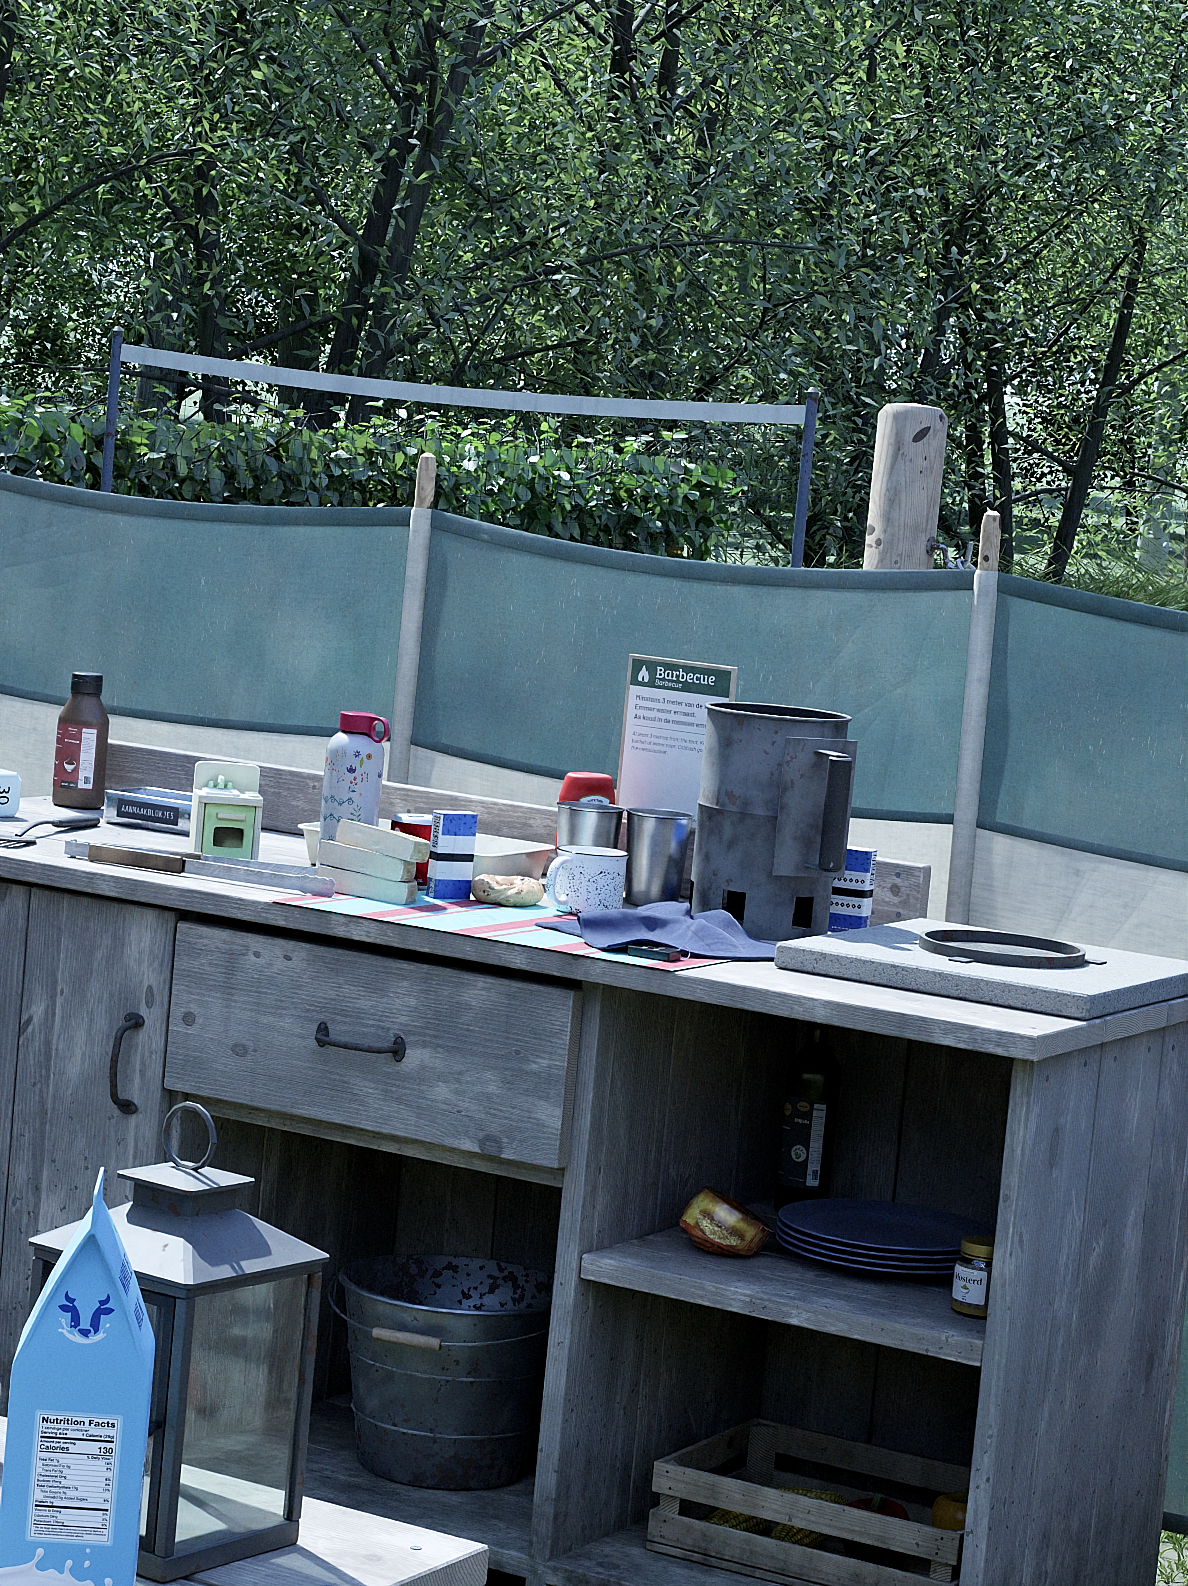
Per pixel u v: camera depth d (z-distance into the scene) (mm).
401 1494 4728
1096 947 4654
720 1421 4866
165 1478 2334
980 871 5115
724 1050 4741
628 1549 4588
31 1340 2206
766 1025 4834
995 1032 4140
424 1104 4533
